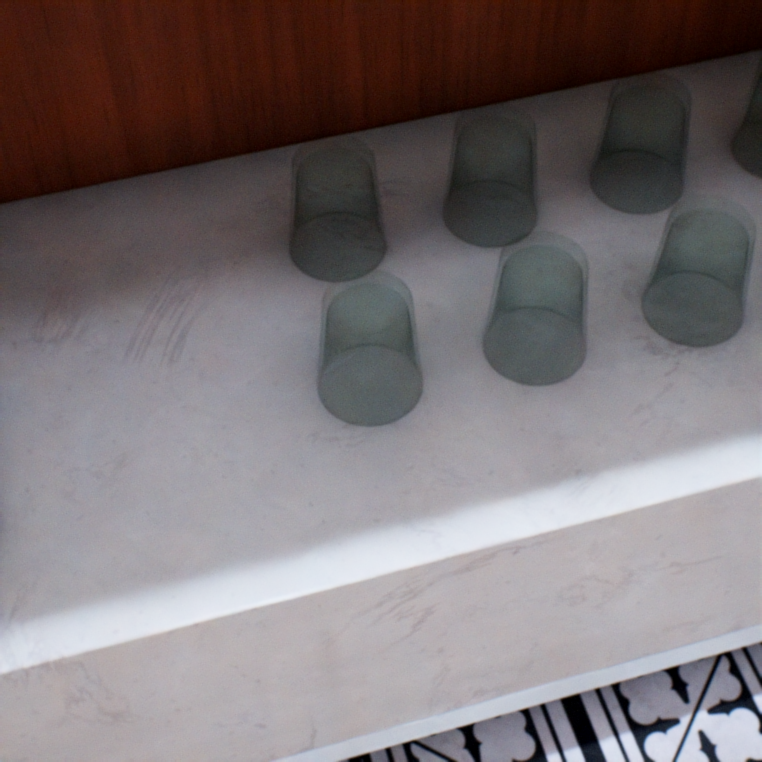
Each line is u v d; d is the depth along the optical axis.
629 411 0.743
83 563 0.687
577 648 0.808
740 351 0.768
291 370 0.763
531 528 0.697
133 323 0.786
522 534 0.695
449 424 0.739
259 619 0.681
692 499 0.715
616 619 0.794
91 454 0.729
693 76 0.918
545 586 0.740
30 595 0.676
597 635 0.802
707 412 0.742
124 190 0.855
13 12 0.755
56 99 0.805
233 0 0.789
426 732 0.835
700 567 0.775
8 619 0.668
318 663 0.732
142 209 0.844
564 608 0.765
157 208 0.845
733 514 0.739
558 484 0.714
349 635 0.719
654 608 0.797
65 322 0.787
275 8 0.801
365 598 0.695
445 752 0.939
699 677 0.972
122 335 0.781
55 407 0.749
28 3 0.753
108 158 0.848
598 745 0.941
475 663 0.784
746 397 0.748
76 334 0.781
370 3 0.818
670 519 0.724
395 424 0.739
